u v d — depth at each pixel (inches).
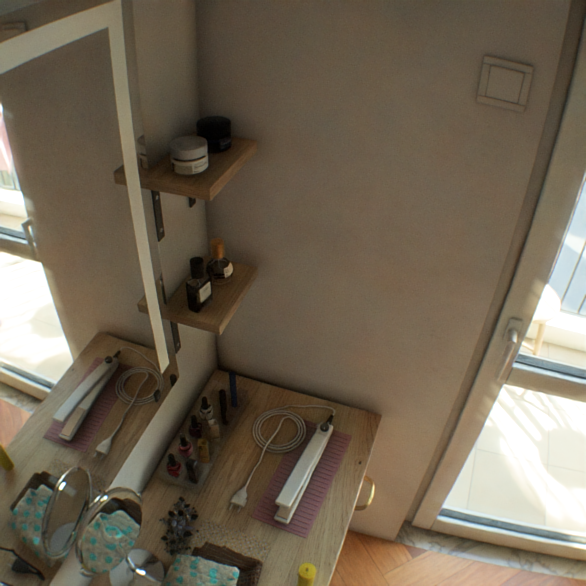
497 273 39.82
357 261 43.64
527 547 68.25
